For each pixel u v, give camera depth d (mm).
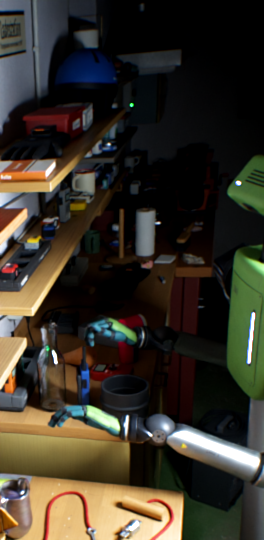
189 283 3050
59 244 2180
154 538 1525
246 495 1788
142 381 1824
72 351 2108
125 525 1536
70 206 2555
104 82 2453
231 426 2847
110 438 1775
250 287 1509
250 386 1572
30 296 1769
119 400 1758
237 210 5173
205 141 5027
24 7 2210
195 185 3698
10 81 2103
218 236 5286
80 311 2525
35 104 2403
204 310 4830
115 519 1600
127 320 2046
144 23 3755
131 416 1585
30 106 2341
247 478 1539
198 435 1549
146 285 2723
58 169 1671
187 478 3075
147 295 2622
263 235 5204
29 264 1928
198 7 4703
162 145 5109
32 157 1746
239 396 3705
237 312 1597
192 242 3333
